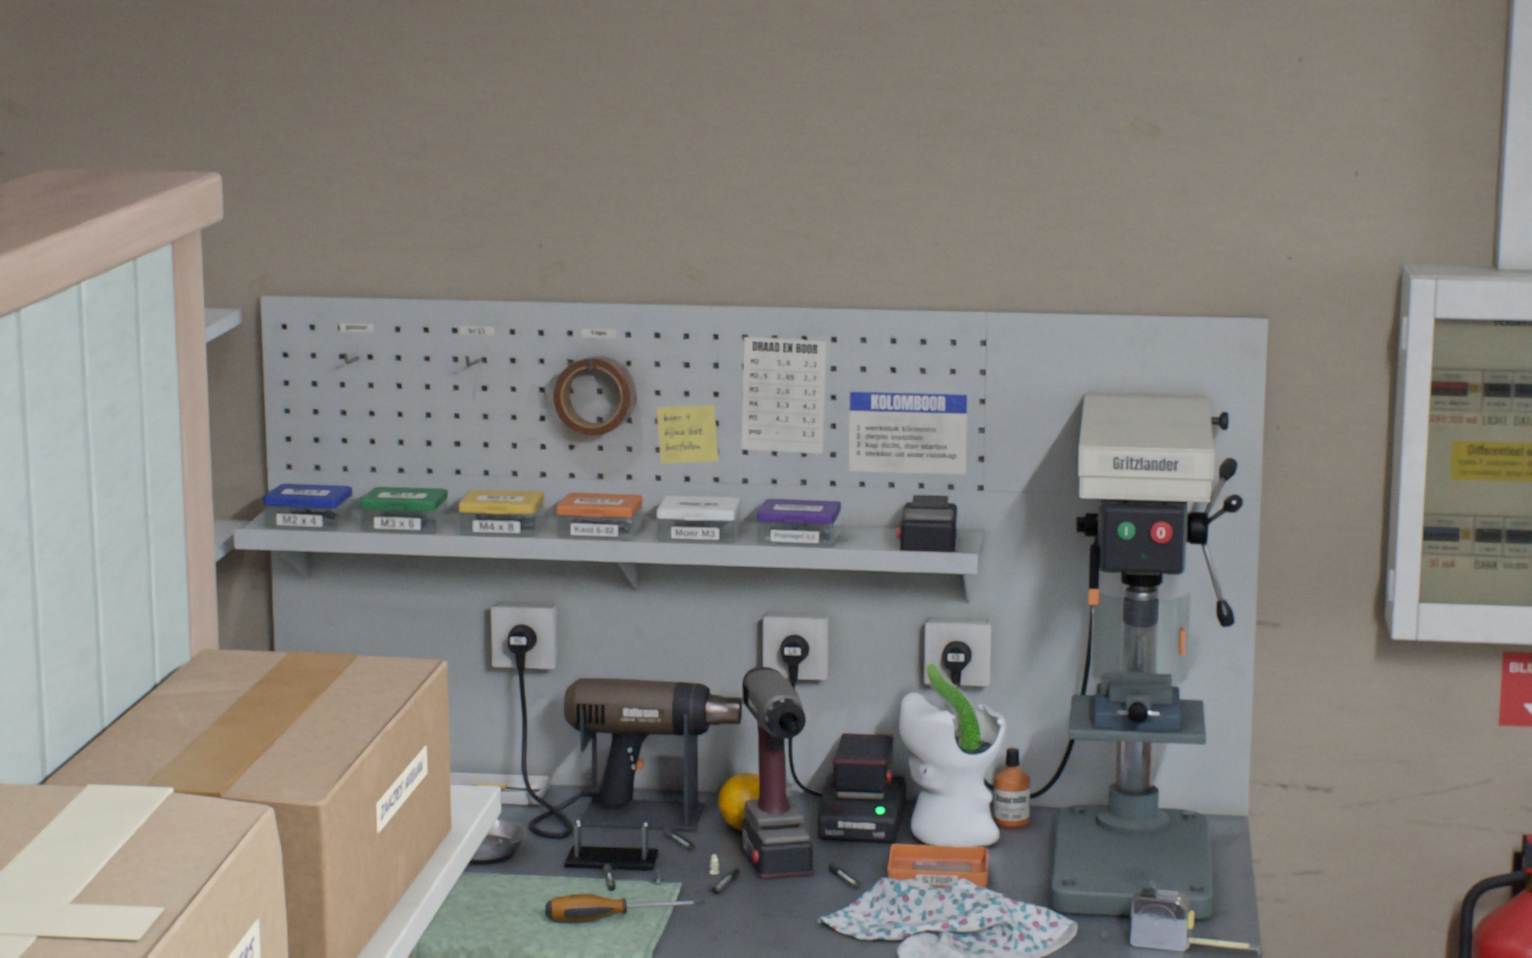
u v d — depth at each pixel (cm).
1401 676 369.1
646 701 367.1
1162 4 354.2
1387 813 373.5
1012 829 368.7
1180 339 360.9
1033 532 369.1
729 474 372.9
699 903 338.2
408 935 176.0
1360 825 374.3
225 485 385.1
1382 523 365.0
